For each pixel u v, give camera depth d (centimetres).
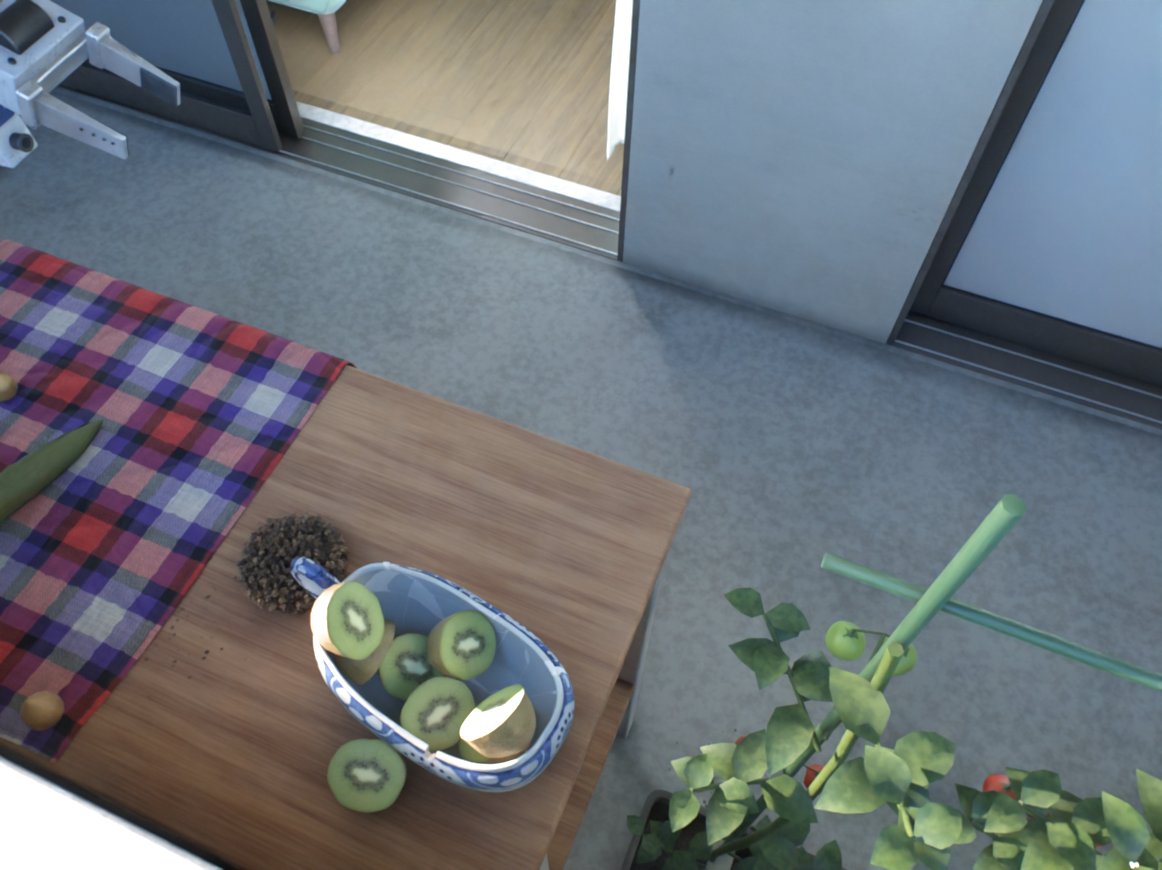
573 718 74.8
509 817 70.6
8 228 211.5
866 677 49.3
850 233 174.6
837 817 142.0
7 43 69.6
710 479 175.3
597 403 185.0
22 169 222.6
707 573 164.6
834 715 55.2
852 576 42.8
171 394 92.5
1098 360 188.2
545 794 71.6
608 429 181.6
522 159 225.4
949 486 174.7
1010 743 148.3
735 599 57.5
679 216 188.6
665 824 99.6
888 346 193.5
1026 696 152.5
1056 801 50.8
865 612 160.6
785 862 75.1
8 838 37.2
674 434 181.0
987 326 192.8
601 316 197.7
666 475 175.8
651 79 165.2
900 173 160.1
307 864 68.7
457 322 196.6
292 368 94.2
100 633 78.5
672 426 182.0
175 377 93.6
